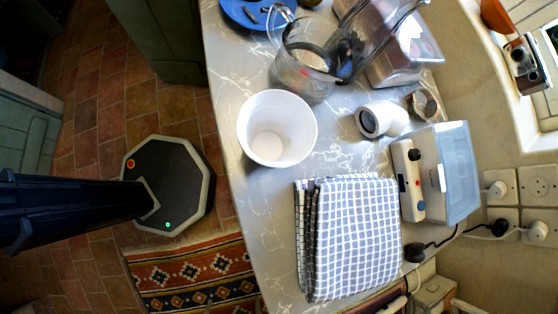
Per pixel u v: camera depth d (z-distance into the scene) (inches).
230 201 44.18
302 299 10.79
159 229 31.41
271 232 10.98
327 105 12.49
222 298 40.60
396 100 13.69
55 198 10.75
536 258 7.07
